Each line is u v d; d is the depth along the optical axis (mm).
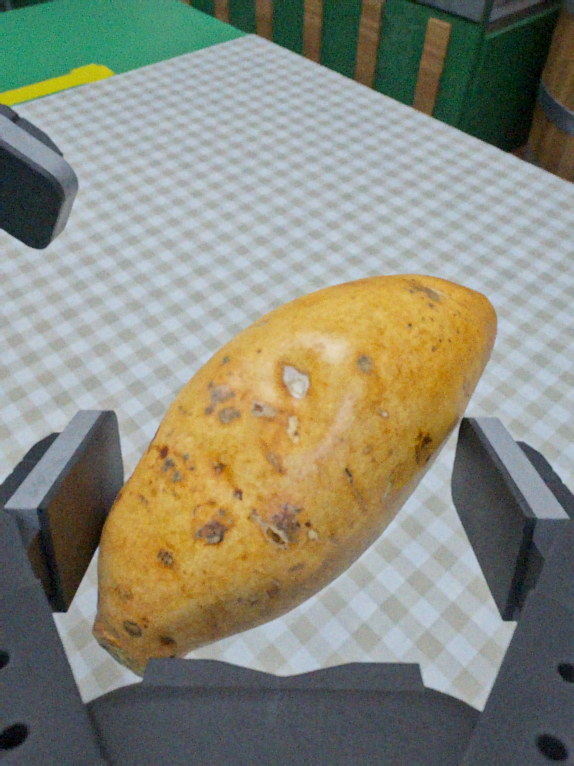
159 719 57
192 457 104
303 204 612
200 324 493
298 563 104
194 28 931
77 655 322
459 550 366
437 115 1004
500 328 497
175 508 102
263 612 107
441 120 1003
